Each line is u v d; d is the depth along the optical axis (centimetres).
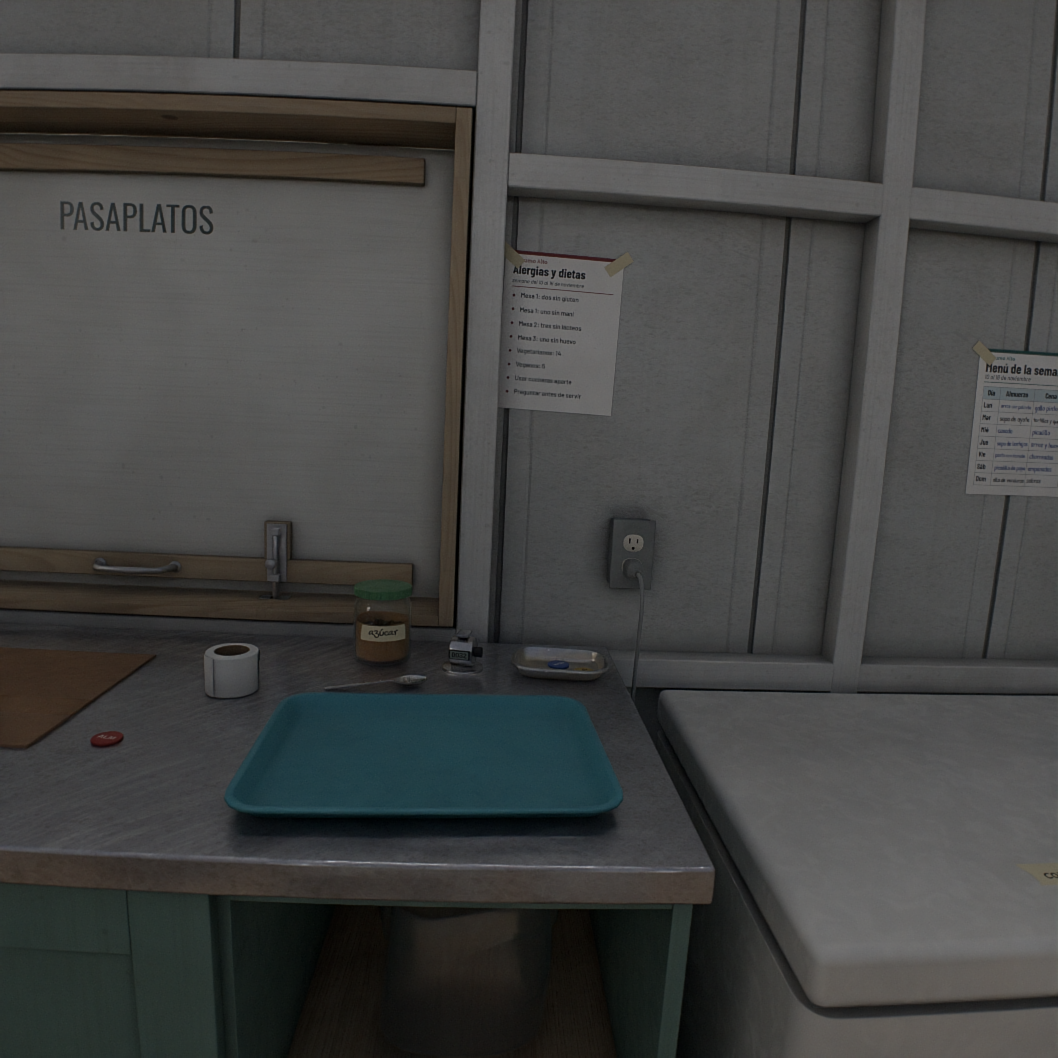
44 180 112.4
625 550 117.1
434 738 79.7
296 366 118.8
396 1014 87.2
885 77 109.3
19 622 113.6
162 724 79.7
